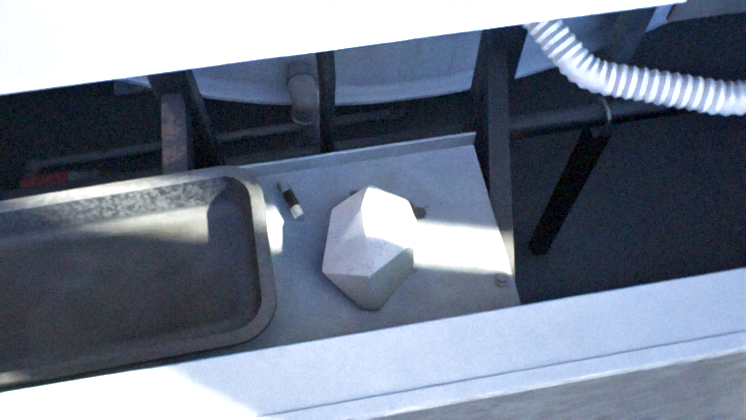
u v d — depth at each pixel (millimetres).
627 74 447
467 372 379
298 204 558
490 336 389
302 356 384
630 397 476
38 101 1511
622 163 1420
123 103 1506
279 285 532
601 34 1102
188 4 322
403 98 1129
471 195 571
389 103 1502
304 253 545
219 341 474
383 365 381
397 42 1027
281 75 1055
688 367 412
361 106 1498
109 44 336
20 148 1448
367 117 1407
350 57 1038
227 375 379
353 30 357
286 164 572
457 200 569
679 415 621
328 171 584
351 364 381
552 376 377
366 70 1078
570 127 934
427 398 371
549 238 1249
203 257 540
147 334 508
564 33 454
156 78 613
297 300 526
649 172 1409
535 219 1356
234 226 553
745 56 1563
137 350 471
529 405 433
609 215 1359
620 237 1335
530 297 1274
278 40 354
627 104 936
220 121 1480
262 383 376
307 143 1091
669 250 1320
